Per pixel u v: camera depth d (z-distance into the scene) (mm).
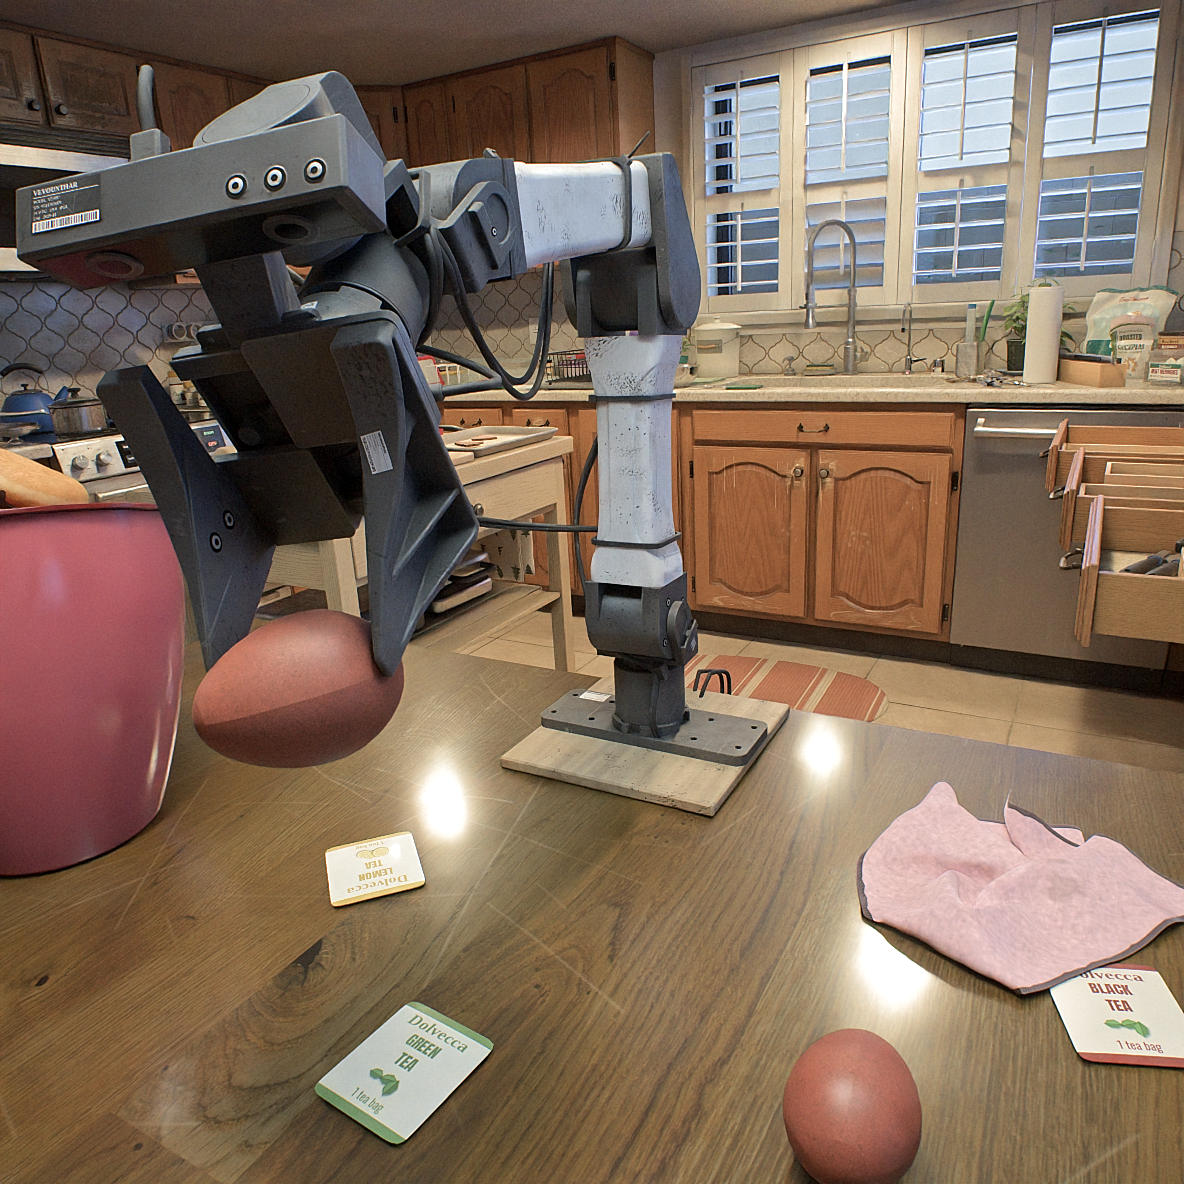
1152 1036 447
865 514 2859
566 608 2234
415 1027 482
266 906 598
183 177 282
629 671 755
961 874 571
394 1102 435
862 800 686
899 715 2611
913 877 589
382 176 298
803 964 519
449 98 3529
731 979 510
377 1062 460
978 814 658
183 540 336
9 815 612
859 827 651
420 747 811
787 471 2946
